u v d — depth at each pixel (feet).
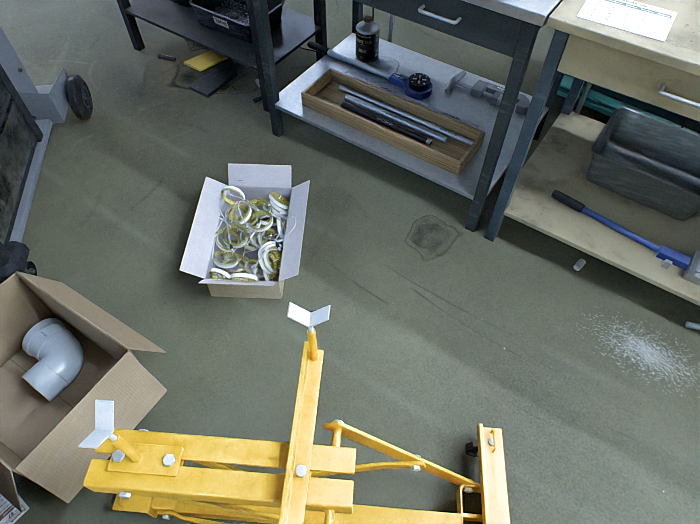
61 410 5.052
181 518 4.264
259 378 5.271
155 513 4.414
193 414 5.056
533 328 5.604
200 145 7.269
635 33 3.908
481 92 6.907
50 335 5.102
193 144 7.281
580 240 5.594
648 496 4.629
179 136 7.377
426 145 6.419
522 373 5.304
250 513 3.809
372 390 5.198
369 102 6.879
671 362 5.375
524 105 6.724
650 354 5.428
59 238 6.313
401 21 9.111
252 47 7.424
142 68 8.310
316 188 6.795
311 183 6.847
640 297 5.831
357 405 5.109
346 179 6.890
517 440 4.913
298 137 7.367
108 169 6.995
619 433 4.952
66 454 4.210
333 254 6.175
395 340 5.520
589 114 7.661
